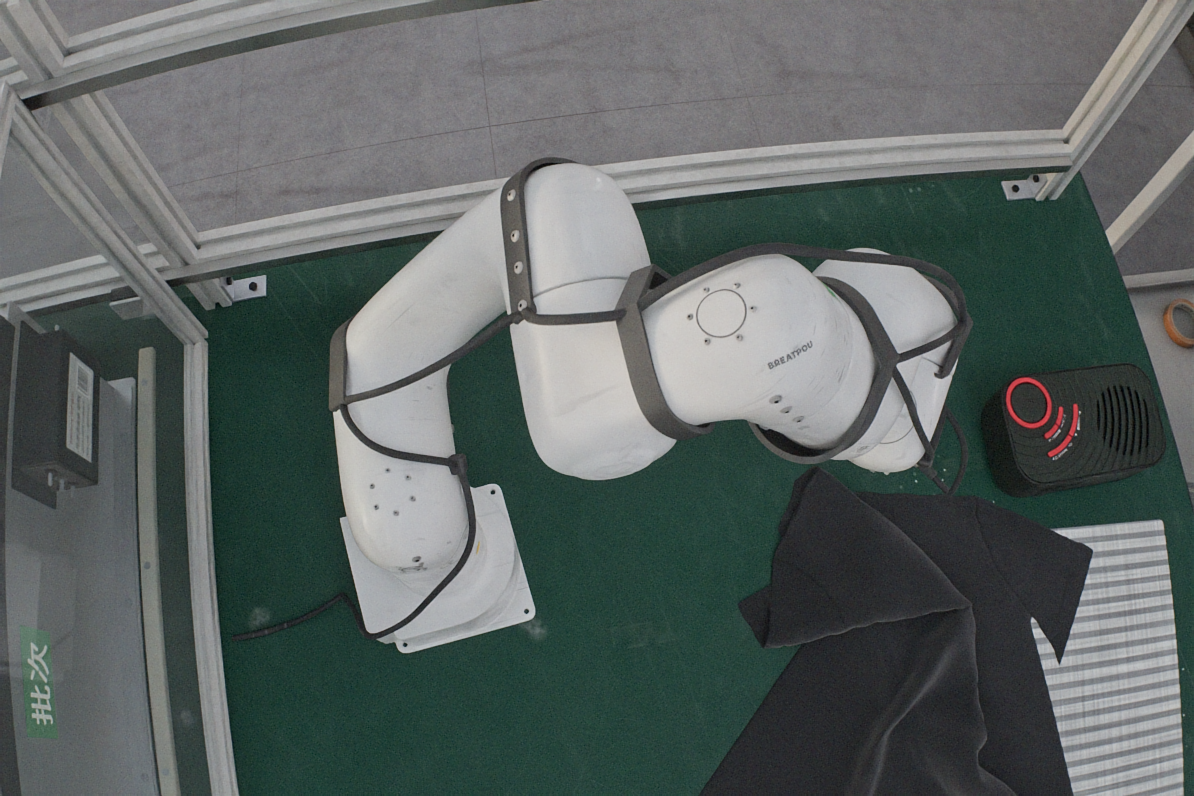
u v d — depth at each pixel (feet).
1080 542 2.806
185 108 6.518
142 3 6.929
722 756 2.612
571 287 1.518
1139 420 2.725
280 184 6.269
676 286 1.401
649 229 3.168
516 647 2.718
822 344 1.373
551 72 6.572
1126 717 2.608
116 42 1.839
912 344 1.700
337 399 1.998
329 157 6.337
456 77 6.561
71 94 1.865
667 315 1.406
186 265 2.812
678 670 2.697
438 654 2.708
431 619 2.500
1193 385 5.104
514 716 2.651
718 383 1.374
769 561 2.803
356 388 1.999
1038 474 2.657
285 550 2.805
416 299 1.865
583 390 1.462
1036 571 2.769
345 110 6.473
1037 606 2.732
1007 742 2.592
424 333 1.949
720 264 1.393
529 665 2.701
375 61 6.623
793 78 6.578
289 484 2.874
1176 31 2.255
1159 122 6.581
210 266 2.768
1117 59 2.503
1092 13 6.964
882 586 2.691
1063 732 2.602
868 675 2.641
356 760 2.599
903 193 3.231
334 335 2.074
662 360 1.398
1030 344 3.041
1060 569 2.770
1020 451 2.679
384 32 6.720
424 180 6.265
